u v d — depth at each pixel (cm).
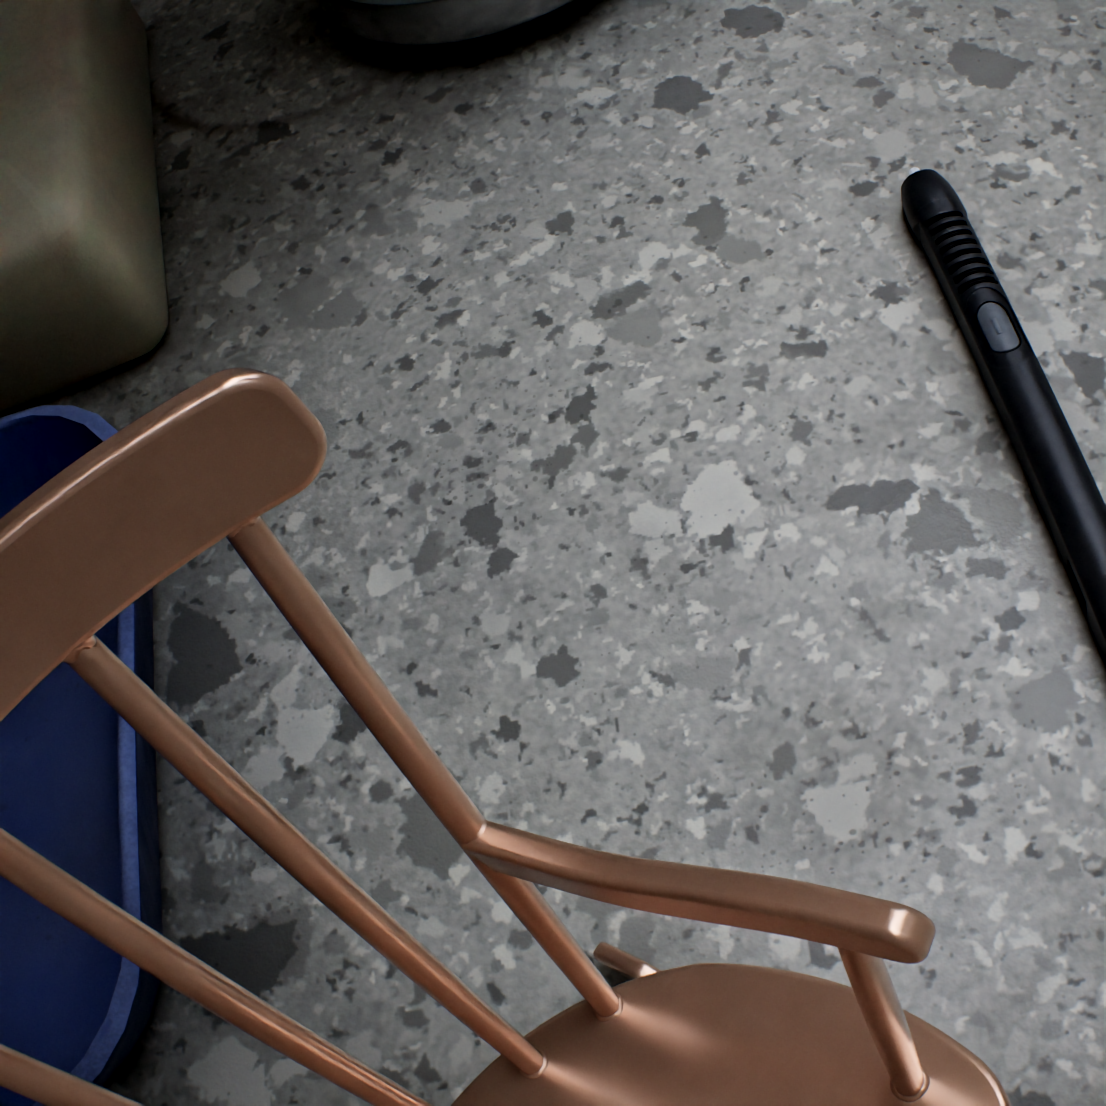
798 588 20.9
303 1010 19.6
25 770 22.5
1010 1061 16.8
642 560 21.9
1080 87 24.4
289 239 27.7
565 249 25.6
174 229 28.9
